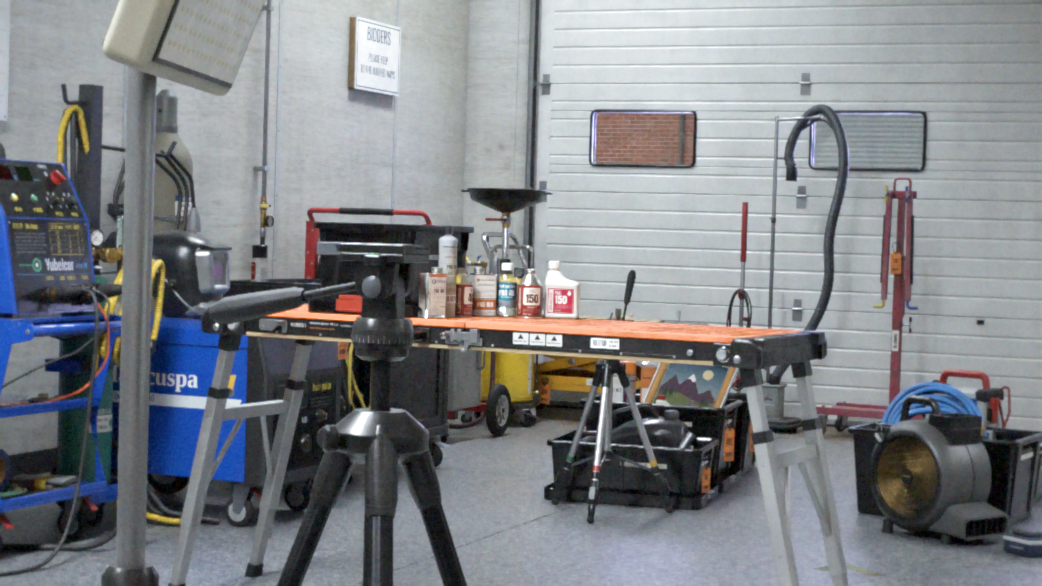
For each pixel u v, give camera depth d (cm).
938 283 931.4
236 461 573.9
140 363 124.5
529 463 762.9
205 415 459.2
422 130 984.1
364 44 908.8
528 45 1021.4
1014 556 567.9
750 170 968.2
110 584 124.2
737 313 972.5
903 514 599.0
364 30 908.2
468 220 1037.6
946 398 652.5
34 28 671.5
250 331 451.2
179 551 464.1
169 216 717.5
